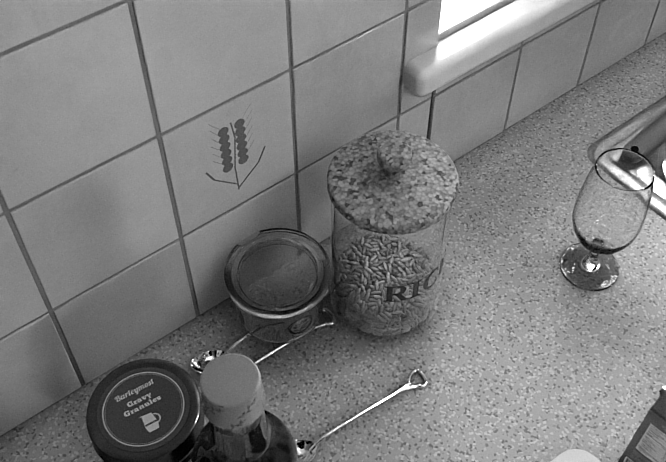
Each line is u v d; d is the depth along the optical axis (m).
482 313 0.776
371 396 0.725
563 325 0.768
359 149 0.679
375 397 0.724
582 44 0.905
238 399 0.460
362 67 0.695
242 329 0.765
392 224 0.634
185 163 0.634
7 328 0.625
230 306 0.780
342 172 0.664
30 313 0.630
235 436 0.485
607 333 0.763
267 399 0.723
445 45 0.741
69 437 0.702
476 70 0.805
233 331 0.764
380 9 0.664
